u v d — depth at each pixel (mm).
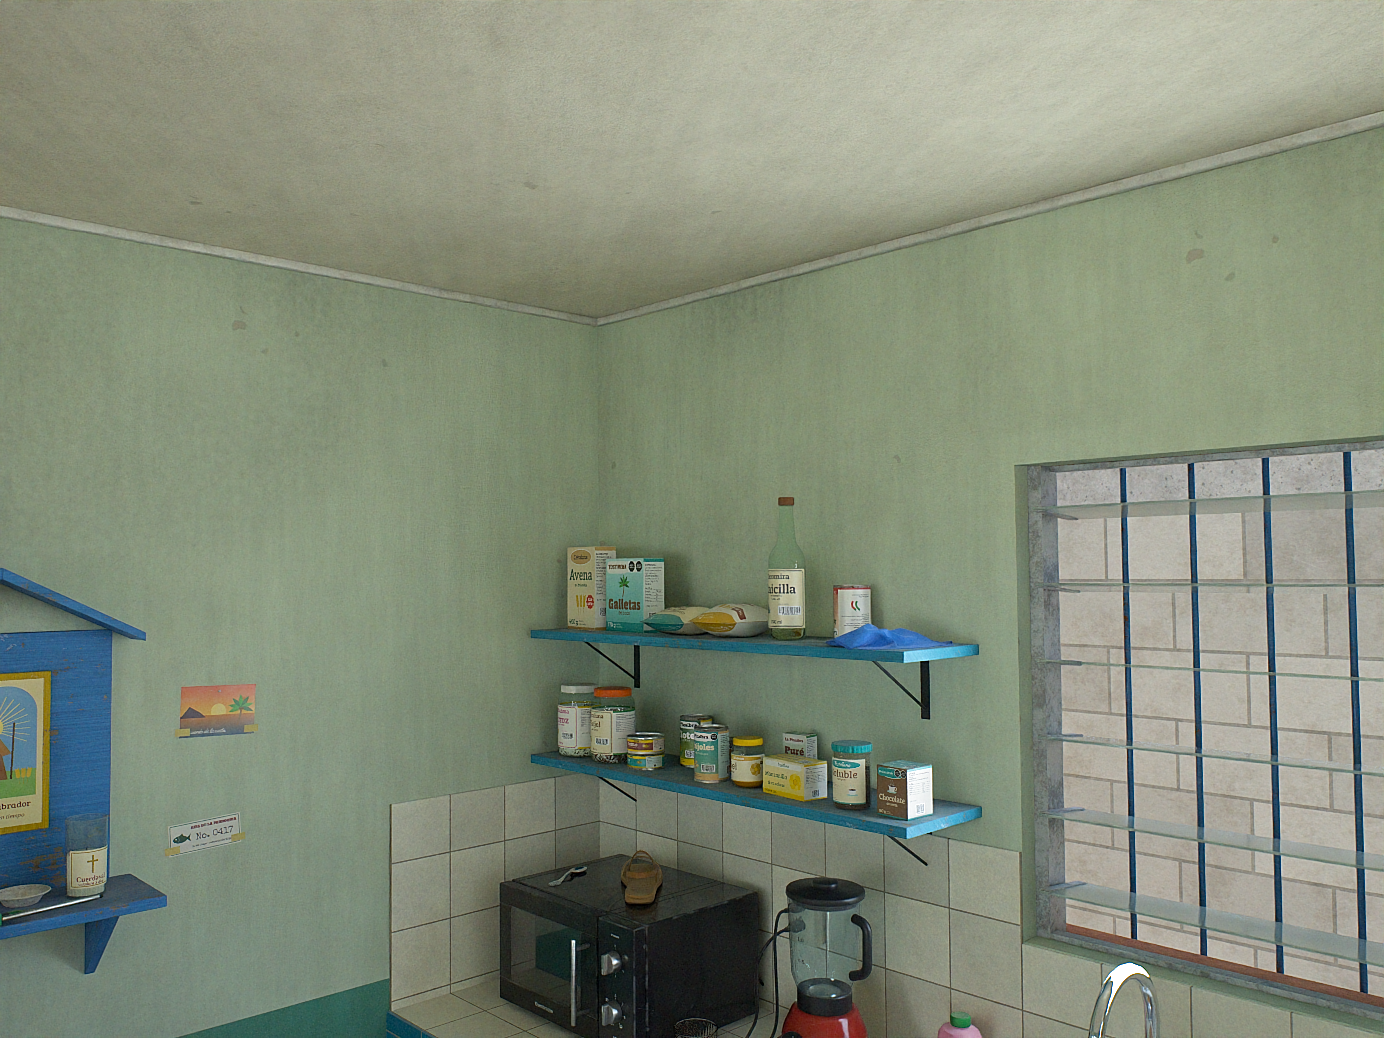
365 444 2448
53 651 1993
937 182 1891
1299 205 1689
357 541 2425
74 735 2011
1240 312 1748
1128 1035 1836
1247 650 3045
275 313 2318
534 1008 2367
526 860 2687
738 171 1833
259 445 2283
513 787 2670
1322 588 1680
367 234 2158
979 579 2076
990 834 2043
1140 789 3250
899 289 2226
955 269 2132
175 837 2135
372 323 2471
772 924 2412
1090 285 1932
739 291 2549
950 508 2126
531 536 2746
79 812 2011
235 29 1334
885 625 2228
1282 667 2979
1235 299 1754
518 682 2702
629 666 2792
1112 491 3339
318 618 2356
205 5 1276
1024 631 2032
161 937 2111
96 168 1787
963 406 2111
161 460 2148
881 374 2252
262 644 2271
